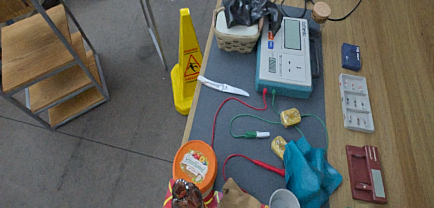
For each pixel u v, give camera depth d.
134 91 1.817
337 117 0.691
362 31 0.847
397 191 0.593
